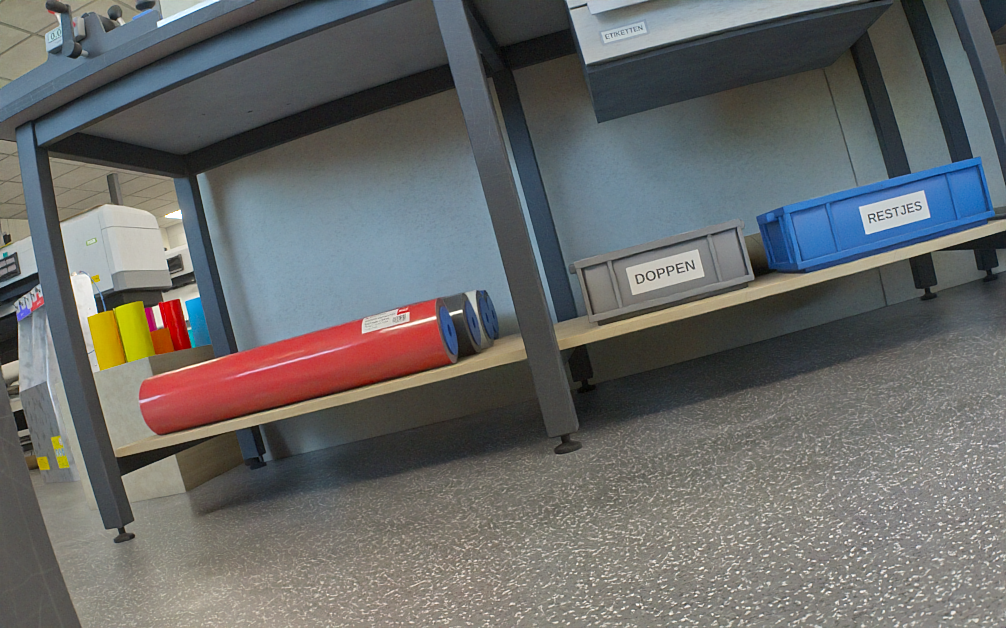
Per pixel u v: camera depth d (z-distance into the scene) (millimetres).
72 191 8630
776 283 1347
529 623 684
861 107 1993
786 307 2057
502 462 1434
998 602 439
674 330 2104
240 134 2141
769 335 2068
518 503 1117
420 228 2189
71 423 2089
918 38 1858
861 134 1998
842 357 1502
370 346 1471
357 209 2212
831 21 1318
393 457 1802
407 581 889
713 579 666
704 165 2068
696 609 616
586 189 2118
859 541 639
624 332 1390
